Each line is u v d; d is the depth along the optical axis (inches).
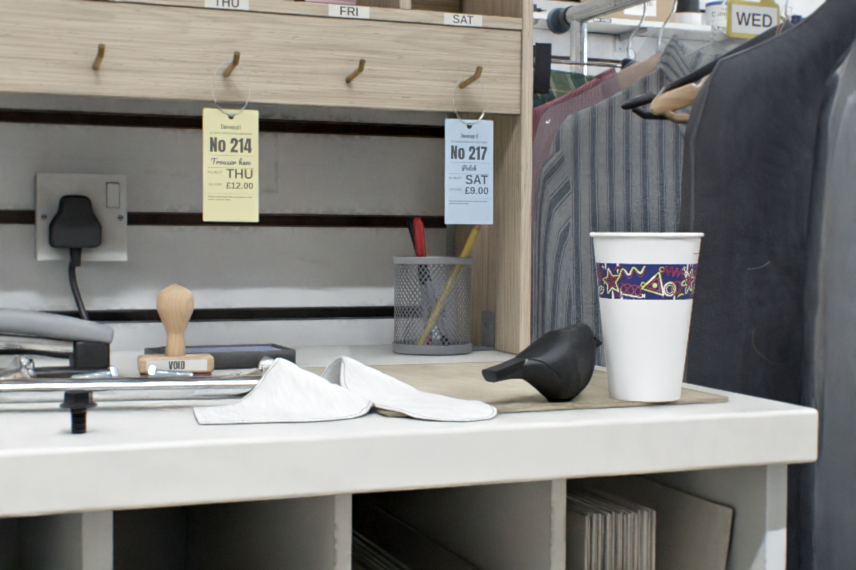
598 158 60.09
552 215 59.23
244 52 46.55
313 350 52.70
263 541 40.56
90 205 49.13
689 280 35.91
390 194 56.00
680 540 40.46
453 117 56.86
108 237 50.30
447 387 39.06
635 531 37.55
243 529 43.10
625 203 60.56
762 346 44.46
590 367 35.99
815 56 45.73
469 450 31.99
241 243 53.71
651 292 35.47
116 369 40.64
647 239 35.27
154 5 45.33
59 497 28.45
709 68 55.43
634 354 35.83
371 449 31.05
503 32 50.21
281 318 54.58
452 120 48.73
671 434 34.08
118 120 52.27
